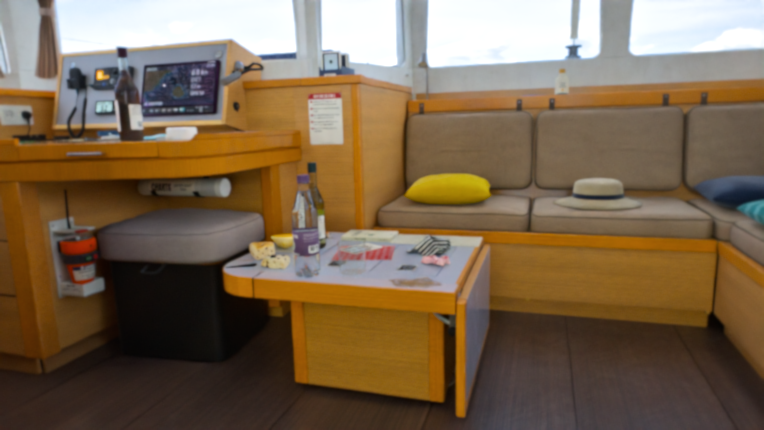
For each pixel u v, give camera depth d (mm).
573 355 1796
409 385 1507
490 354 1820
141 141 1590
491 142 2626
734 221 1891
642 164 2422
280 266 1552
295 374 1617
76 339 1829
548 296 2127
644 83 2585
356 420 1437
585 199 2167
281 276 1476
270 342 1970
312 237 1432
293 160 2138
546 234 2078
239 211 2156
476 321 1537
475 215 2179
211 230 1707
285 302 2160
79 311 1837
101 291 1927
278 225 2083
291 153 2120
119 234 1747
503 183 2619
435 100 2768
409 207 2294
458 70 2844
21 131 2342
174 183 2018
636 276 2011
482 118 2641
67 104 2374
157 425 1438
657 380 1611
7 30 2442
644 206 2147
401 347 1493
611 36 2592
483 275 1690
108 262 1954
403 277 1437
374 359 1527
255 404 1534
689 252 1940
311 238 1430
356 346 1537
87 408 1536
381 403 1521
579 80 2671
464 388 1338
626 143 2441
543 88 2719
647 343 1875
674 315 2033
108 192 1945
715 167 2332
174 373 1741
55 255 1731
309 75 2349
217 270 1751
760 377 1612
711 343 1861
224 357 1806
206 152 1617
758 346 1539
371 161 2273
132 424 1447
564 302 2152
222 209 2073
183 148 1578
